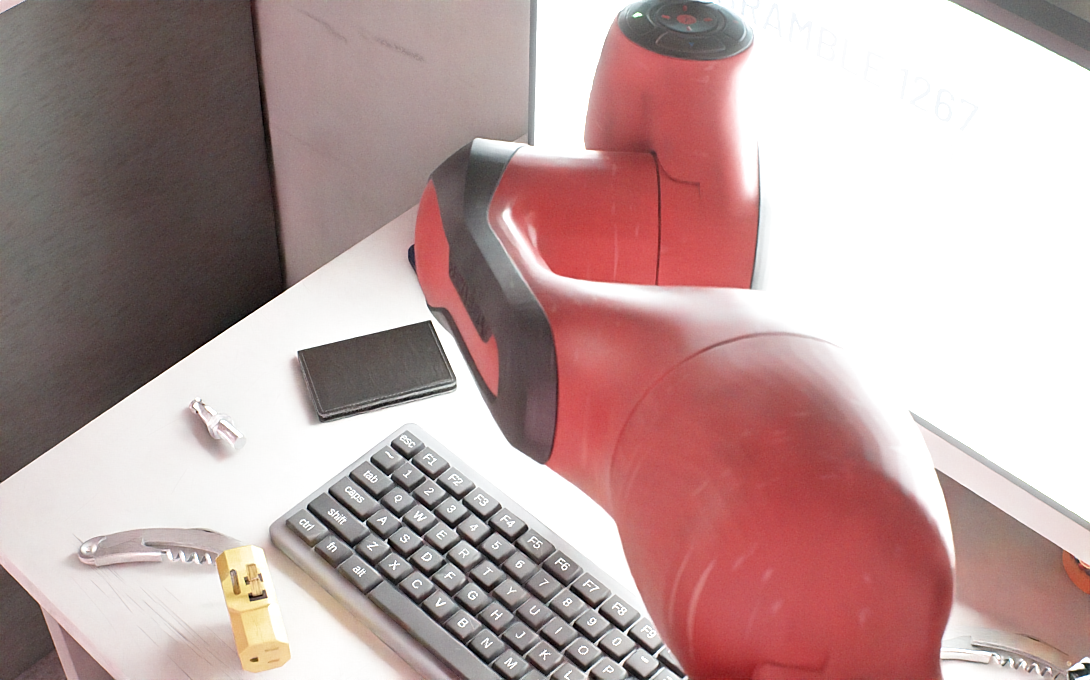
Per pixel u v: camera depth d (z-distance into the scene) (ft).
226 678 3.349
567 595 3.430
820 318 1.907
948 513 3.705
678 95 2.577
